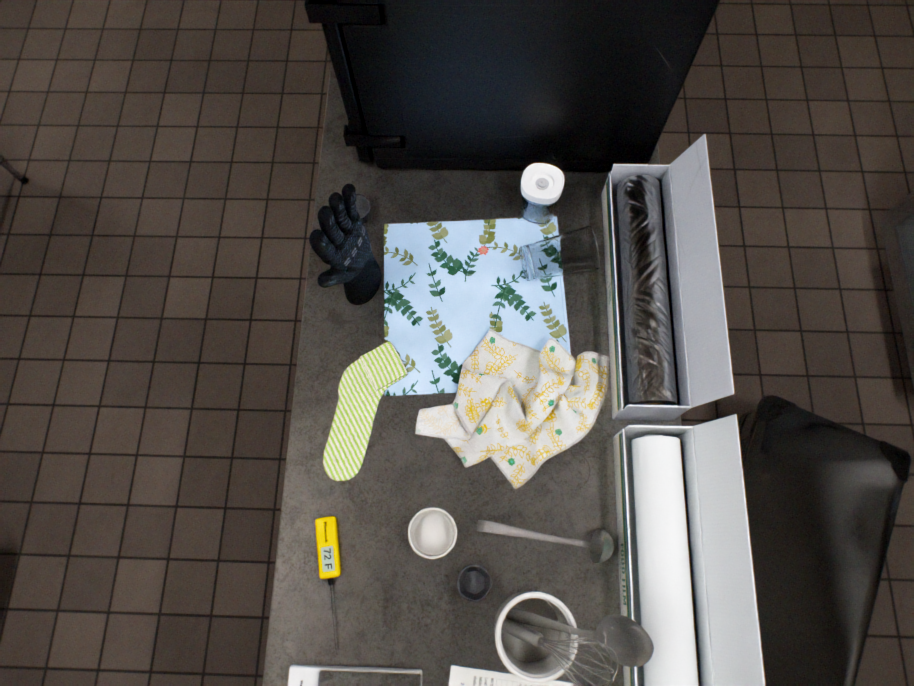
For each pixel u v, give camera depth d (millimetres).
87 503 2069
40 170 2466
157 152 2481
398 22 1008
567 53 1060
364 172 1403
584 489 1184
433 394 1245
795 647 1586
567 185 1384
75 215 2401
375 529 1168
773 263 2291
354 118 1247
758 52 2582
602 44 1039
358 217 1112
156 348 2230
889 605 1933
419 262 1331
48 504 2070
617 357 1187
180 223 2382
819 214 2349
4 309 2286
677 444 1119
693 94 2523
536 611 1111
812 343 2195
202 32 2662
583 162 1348
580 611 1119
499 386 1197
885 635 1907
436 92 1158
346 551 1157
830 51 2578
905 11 2635
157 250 2349
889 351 2181
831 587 1627
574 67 1089
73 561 2013
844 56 2569
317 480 1198
